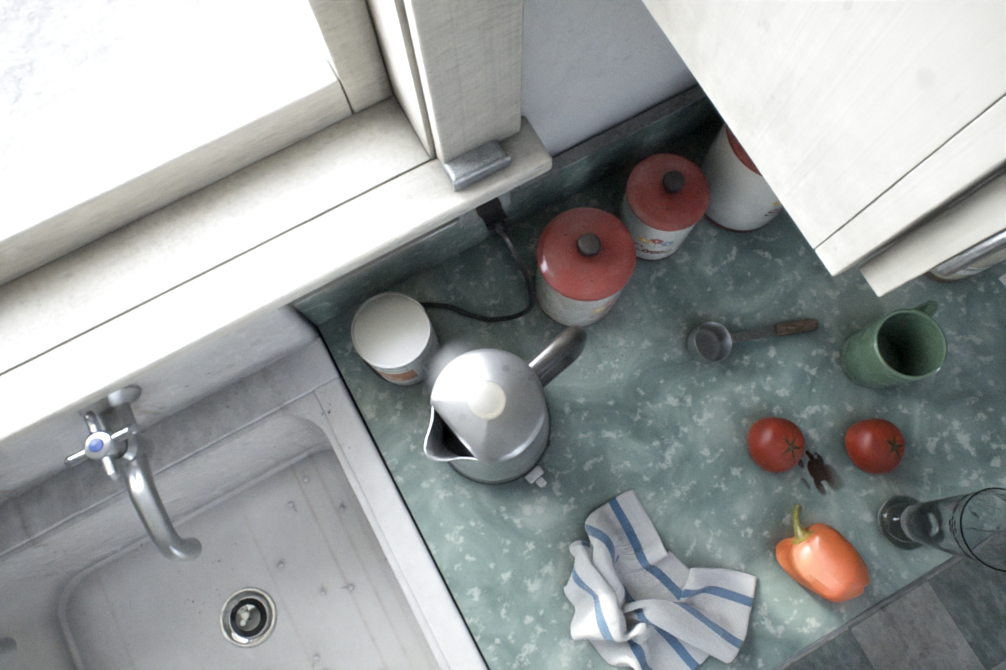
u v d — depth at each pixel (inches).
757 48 13.04
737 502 32.22
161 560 39.67
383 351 29.15
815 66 11.86
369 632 38.75
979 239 10.97
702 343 33.65
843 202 12.95
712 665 30.64
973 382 33.43
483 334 34.08
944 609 64.74
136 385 27.76
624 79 28.51
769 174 14.74
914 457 32.64
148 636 38.75
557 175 32.29
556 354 25.54
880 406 33.19
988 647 63.98
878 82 10.76
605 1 22.76
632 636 29.56
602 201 35.63
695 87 32.46
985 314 34.19
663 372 33.61
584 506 32.21
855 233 13.08
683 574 31.44
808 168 13.41
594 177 34.99
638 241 32.83
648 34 26.15
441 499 32.31
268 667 38.36
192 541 27.27
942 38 9.37
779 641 30.85
